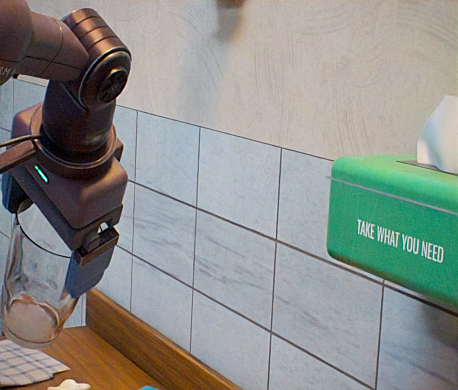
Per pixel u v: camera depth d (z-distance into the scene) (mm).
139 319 1446
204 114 1266
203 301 1285
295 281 1095
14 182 791
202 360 1293
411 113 917
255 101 1156
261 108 1145
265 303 1152
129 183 1476
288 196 1102
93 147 708
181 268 1336
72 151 704
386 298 958
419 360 919
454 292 718
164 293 1385
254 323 1175
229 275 1223
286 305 1113
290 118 1093
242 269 1195
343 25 1003
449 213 720
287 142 1100
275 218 1127
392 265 778
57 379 1364
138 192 1449
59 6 1707
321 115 1042
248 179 1176
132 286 1479
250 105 1166
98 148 715
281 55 1105
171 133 1349
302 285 1084
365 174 806
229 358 1230
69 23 663
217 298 1252
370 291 979
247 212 1180
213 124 1246
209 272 1268
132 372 1411
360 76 982
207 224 1268
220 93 1228
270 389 1149
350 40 994
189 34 1294
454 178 754
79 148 702
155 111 1390
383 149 954
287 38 1093
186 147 1312
